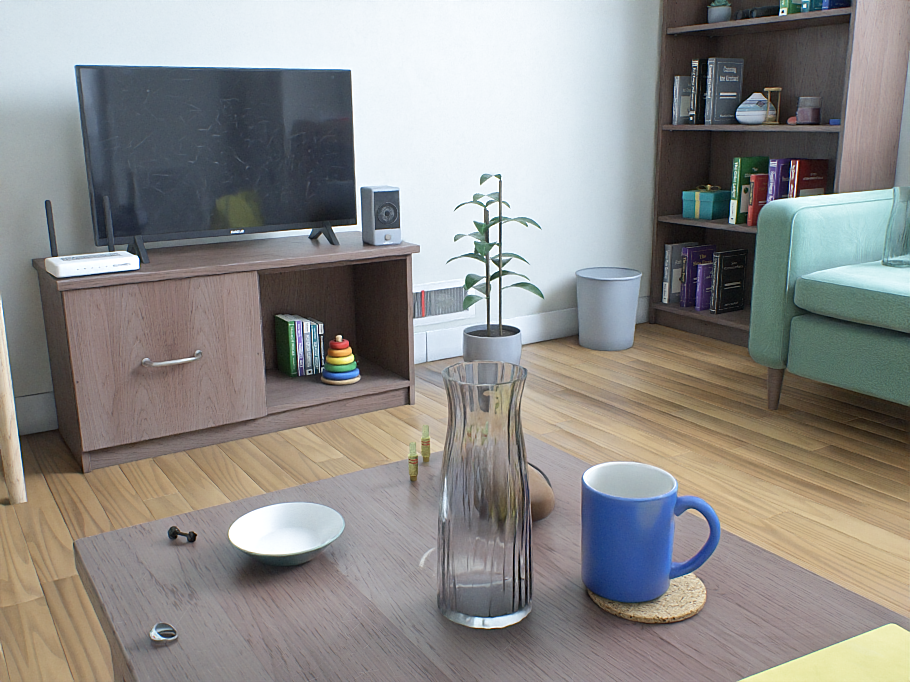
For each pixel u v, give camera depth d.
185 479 2.093
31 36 2.215
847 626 0.701
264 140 2.378
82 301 2.029
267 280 2.651
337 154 2.500
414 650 0.677
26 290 2.332
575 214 3.285
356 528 0.878
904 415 2.469
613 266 3.442
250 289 2.241
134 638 0.697
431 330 3.041
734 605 0.733
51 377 2.411
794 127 2.874
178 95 2.234
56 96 2.273
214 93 2.281
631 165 3.383
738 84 3.247
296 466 2.162
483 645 0.682
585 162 3.258
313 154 2.461
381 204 2.423
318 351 2.648
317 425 2.446
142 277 2.079
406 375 2.595
